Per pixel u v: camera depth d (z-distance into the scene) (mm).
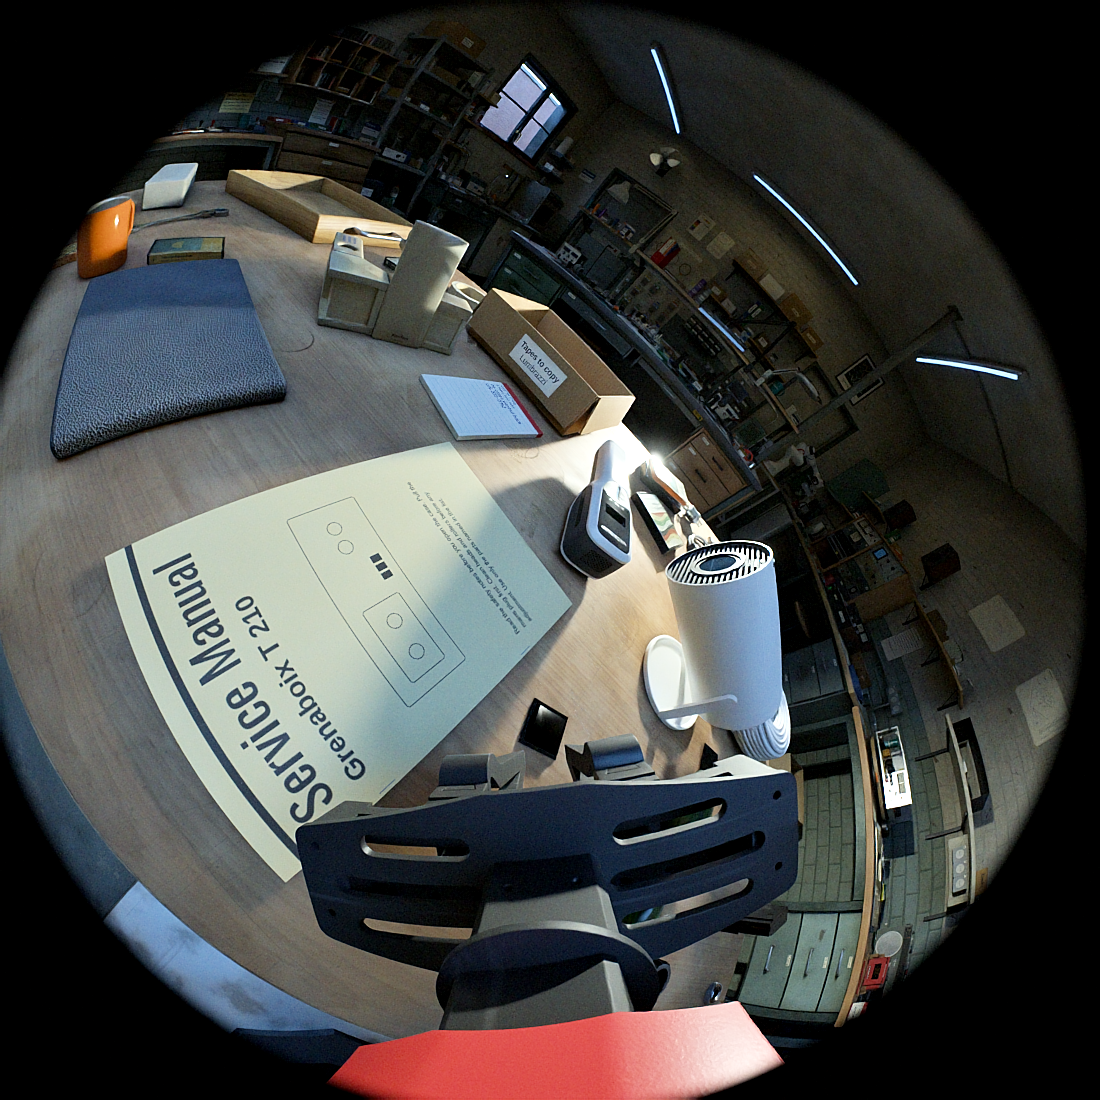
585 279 1709
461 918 57
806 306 2280
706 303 2809
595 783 69
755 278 2266
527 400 467
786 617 2690
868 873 548
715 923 52
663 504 592
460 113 1124
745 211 1999
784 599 2881
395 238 455
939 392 1516
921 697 1142
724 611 236
